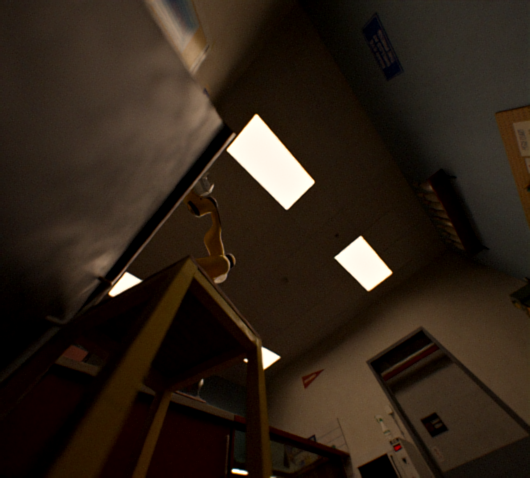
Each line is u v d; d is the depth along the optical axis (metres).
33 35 0.069
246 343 0.522
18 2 0.061
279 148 2.275
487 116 1.304
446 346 2.470
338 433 2.691
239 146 2.218
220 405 3.579
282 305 3.352
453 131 1.571
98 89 0.105
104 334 0.491
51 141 0.104
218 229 1.181
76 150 0.122
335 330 3.792
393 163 2.505
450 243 3.002
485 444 2.879
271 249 2.856
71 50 0.081
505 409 1.866
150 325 0.254
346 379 3.083
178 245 2.655
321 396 3.196
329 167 2.435
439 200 2.129
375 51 1.560
